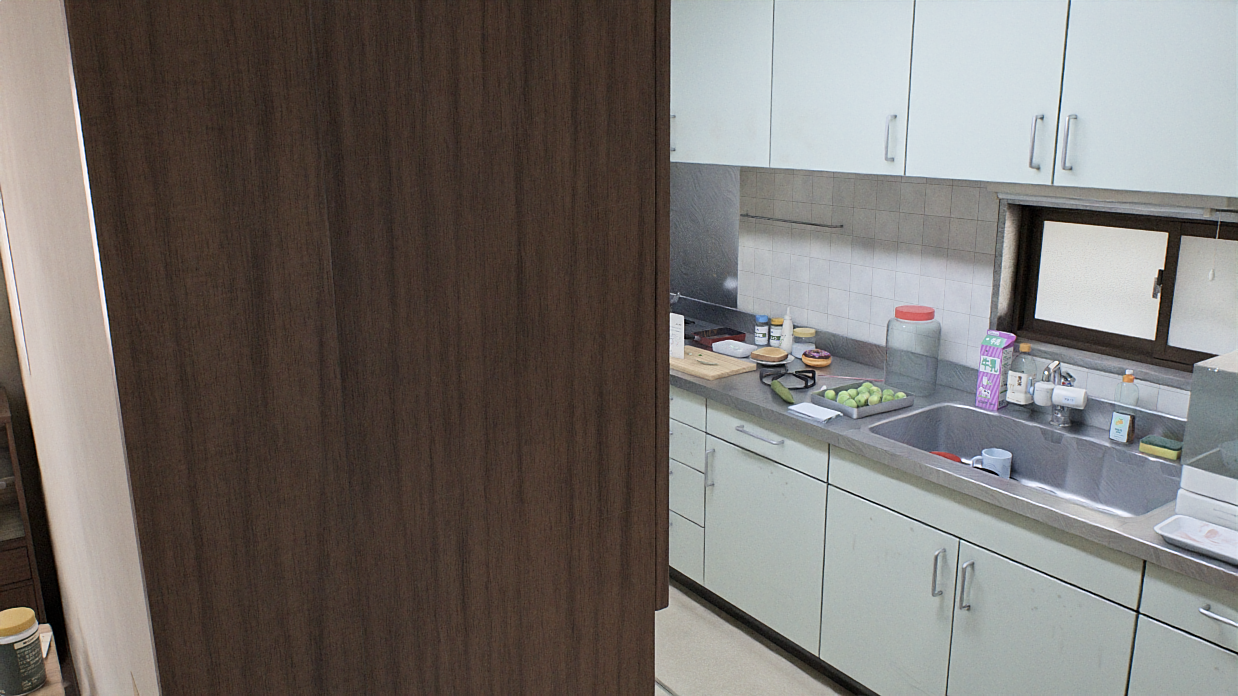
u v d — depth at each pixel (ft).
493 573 2.749
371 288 2.372
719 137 10.833
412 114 2.346
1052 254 9.367
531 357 2.681
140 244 1.846
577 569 2.925
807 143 9.732
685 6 10.988
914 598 8.324
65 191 2.540
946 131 8.350
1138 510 8.160
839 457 8.830
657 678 9.758
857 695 9.410
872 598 8.741
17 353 10.202
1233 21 6.364
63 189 2.583
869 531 8.652
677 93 11.338
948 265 9.941
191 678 2.068
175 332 1.914
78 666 8.362
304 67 1.958
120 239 1.824
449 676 2.730
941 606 8.088
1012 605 7.497
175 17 1.804
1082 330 9.192
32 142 3.360
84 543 4.368
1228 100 6.461
